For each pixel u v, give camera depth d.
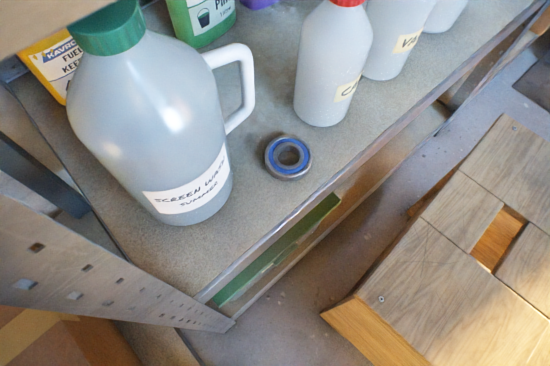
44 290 0.142
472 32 0.553
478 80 0.888
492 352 0.427
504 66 1.092
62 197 0.673
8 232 0.105
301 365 0.806
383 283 0.461
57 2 0.072
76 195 0.706
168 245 0.399
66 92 0.454
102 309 0.199
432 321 0.441
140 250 0.396
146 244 0.399
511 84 1.176
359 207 0.978
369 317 0.523
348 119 0.477
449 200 0.514
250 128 0.469
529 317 0.445
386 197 0.992
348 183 0.910
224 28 0.533
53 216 0.801
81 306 0.177
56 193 0.654
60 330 0.478
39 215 0.109
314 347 0.823
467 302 0.452
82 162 0.444
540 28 1.135
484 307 0.449
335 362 0.810
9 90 0.499
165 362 0.639
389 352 0.582
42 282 0.137
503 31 0.555
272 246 0.641
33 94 0.490
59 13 0.074
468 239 0.488
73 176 0.435
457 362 0.421
